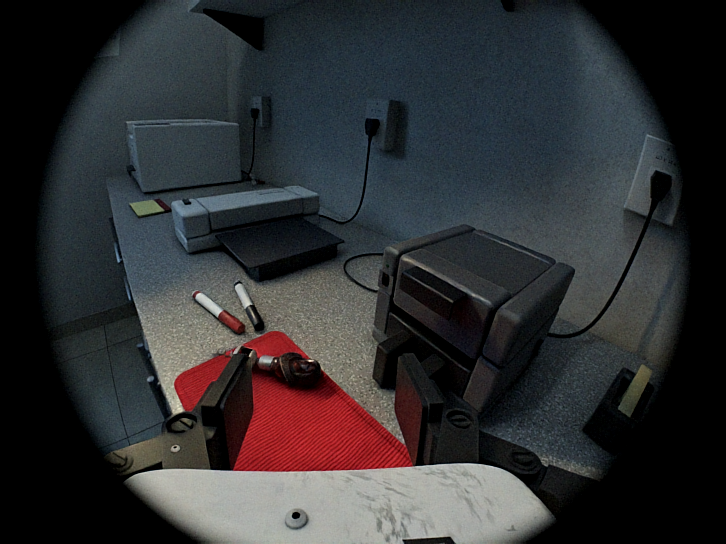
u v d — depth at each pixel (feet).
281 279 1.924
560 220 1.742
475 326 0.970
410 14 2.107
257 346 1.353
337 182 3.245
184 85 4.358
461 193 2.202
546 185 1.755
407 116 2.382
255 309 1.539
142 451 0.238
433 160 2.308
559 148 1.646
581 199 1.625
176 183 3.515
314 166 3.488
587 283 1.699
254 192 2.589
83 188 3.862
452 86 2.037
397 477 0.199
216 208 2.121
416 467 0.211
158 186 3.376
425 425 0.323
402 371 0.411
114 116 3.828
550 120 1.641
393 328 1.314
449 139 2.164
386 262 1.256
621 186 1.452
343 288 1.895
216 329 1.438
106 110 3.714
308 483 0.190
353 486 0.189
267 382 1.177
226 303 1.637
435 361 1.101
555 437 1.037
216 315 1.490
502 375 0.964
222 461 0.298
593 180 1.553
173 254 2.081
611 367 1.398
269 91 3.845
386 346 1.152
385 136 2.439
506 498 0.176
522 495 0.178
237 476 0.191
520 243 1.965
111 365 3.983
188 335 1.374
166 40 3.896
